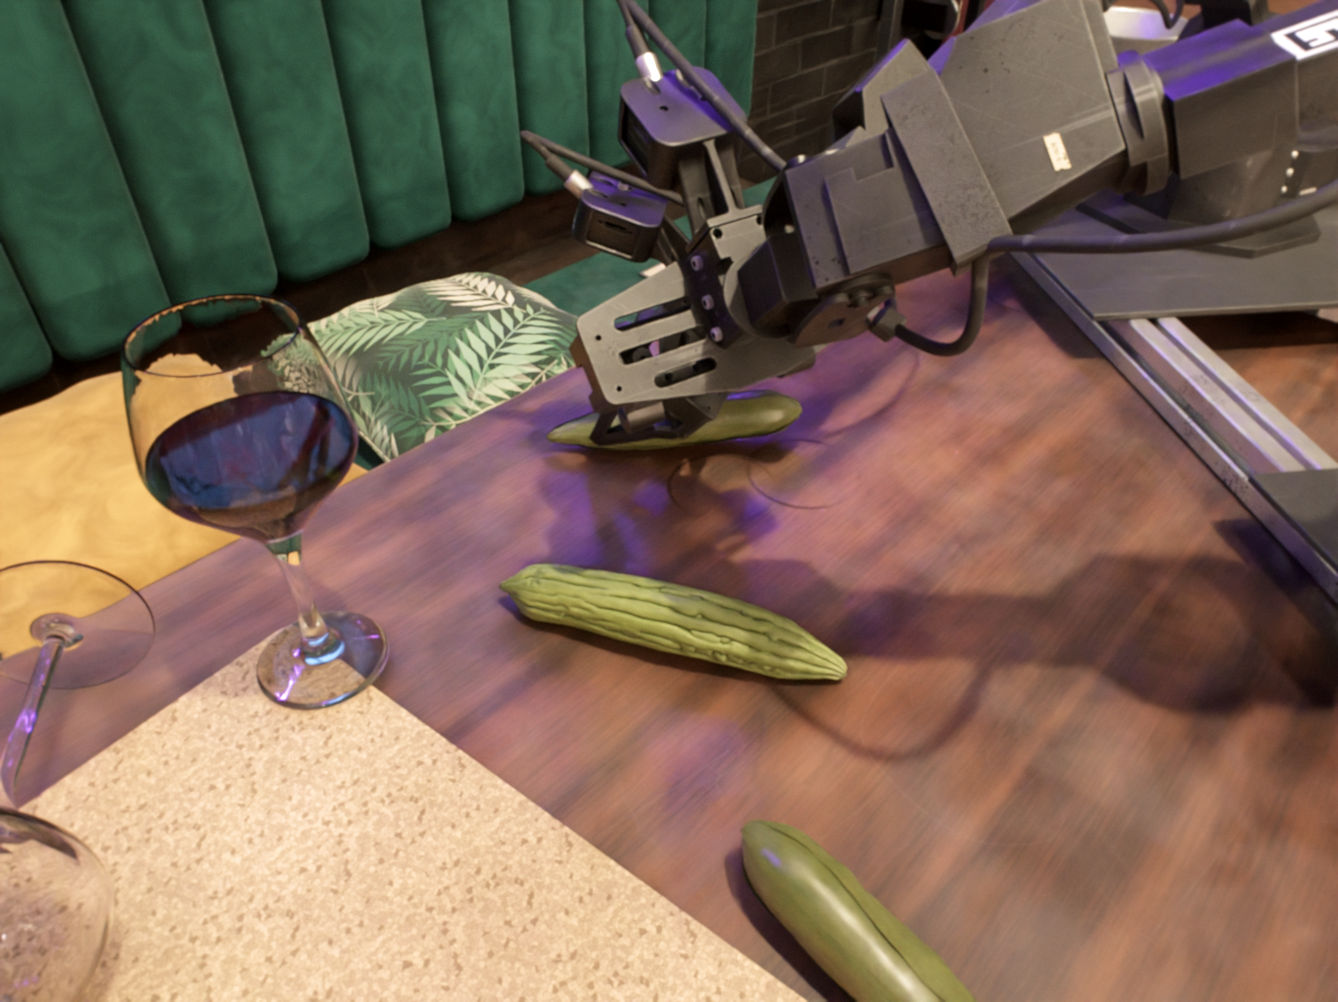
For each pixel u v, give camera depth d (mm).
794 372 494
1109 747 468
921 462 649
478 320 1169
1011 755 463
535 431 672
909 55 511
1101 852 424
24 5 980
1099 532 594
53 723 472
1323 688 498
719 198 409
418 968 378
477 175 1501
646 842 425
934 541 586
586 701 486
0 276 1075
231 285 1280
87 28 1038
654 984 374
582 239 527
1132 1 1581
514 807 434
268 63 1187
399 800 437
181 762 451
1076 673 504
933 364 750
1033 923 398
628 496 616
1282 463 585
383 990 371
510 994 370
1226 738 473
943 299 836
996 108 305
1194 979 381
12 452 953
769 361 439
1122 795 447
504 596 544
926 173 308
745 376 435
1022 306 827
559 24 1489
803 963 384
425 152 1412
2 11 969
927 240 313
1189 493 626
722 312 418
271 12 1163
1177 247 259
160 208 1172
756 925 396
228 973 375
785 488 625
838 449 660
